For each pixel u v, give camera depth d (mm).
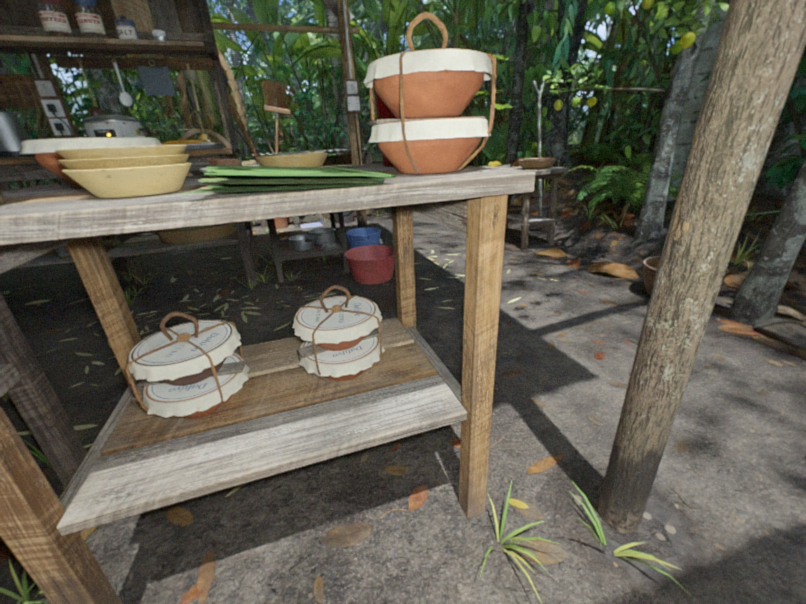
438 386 773
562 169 2530
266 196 413
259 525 820
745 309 1532
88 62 1982
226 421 707
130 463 623
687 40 1556
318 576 716
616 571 702
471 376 660
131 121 1958
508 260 2479
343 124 5222
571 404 1134
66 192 558
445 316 1740
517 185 508
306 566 736
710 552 726
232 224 2261
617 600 659
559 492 856
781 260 1407
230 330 729
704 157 487
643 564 707
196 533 811
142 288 2112
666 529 765
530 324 1625
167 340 703
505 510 777
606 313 1687
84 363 1506
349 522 816
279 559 751
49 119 2072
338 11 2338
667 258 559
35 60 1976
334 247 2395
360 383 797
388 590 689
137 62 2042
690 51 1924
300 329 735
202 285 2315
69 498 590
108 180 426
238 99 4323
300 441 648
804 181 1307
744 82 438
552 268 2288
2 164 1676
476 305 595
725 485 858
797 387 1160
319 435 659
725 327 1516
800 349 1345
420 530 791
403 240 966
